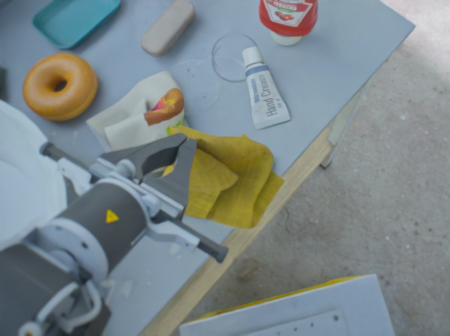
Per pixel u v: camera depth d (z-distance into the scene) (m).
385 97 1.478
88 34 0.637
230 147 0.488
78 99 0.569
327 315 0.773
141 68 0.629
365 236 1.284
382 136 1.418
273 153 0.575
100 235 0.295
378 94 1.483
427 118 1.445
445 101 1.472
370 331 0.771
